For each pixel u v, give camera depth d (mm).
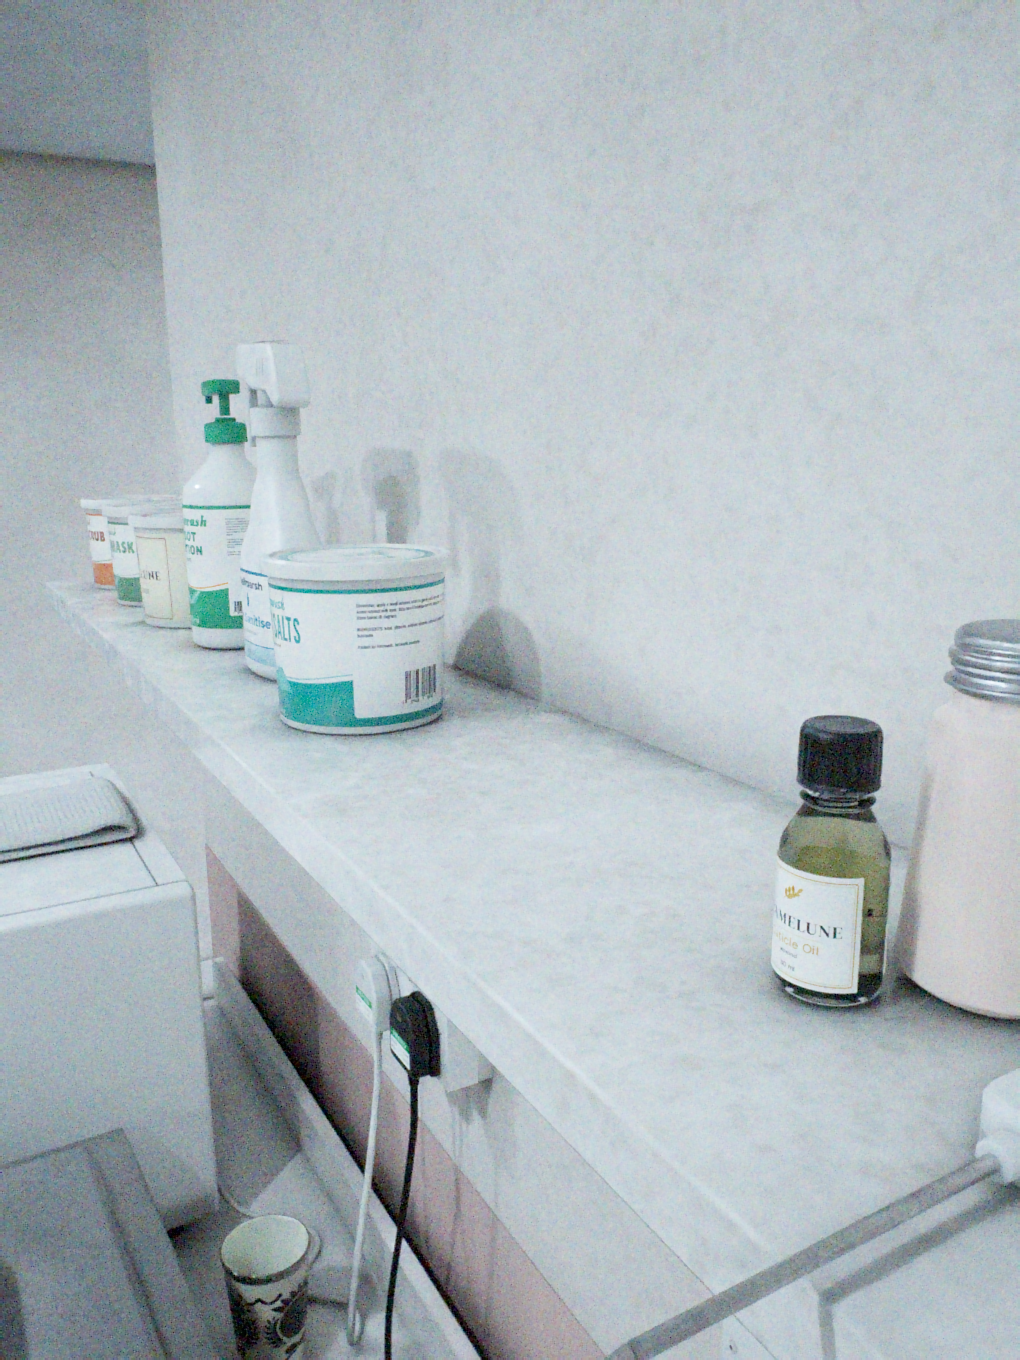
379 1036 883
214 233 1211
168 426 2921
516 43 628
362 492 913
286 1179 1139
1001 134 370
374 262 838
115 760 3018
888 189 413
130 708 3011
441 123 718
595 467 606
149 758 3062
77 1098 961
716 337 506
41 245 2698
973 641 302
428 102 731
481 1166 853
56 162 2680
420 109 742
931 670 420
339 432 944
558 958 350
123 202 2768
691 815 479
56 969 931
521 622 699
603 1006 321
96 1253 752
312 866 474
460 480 752
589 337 597
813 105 440
